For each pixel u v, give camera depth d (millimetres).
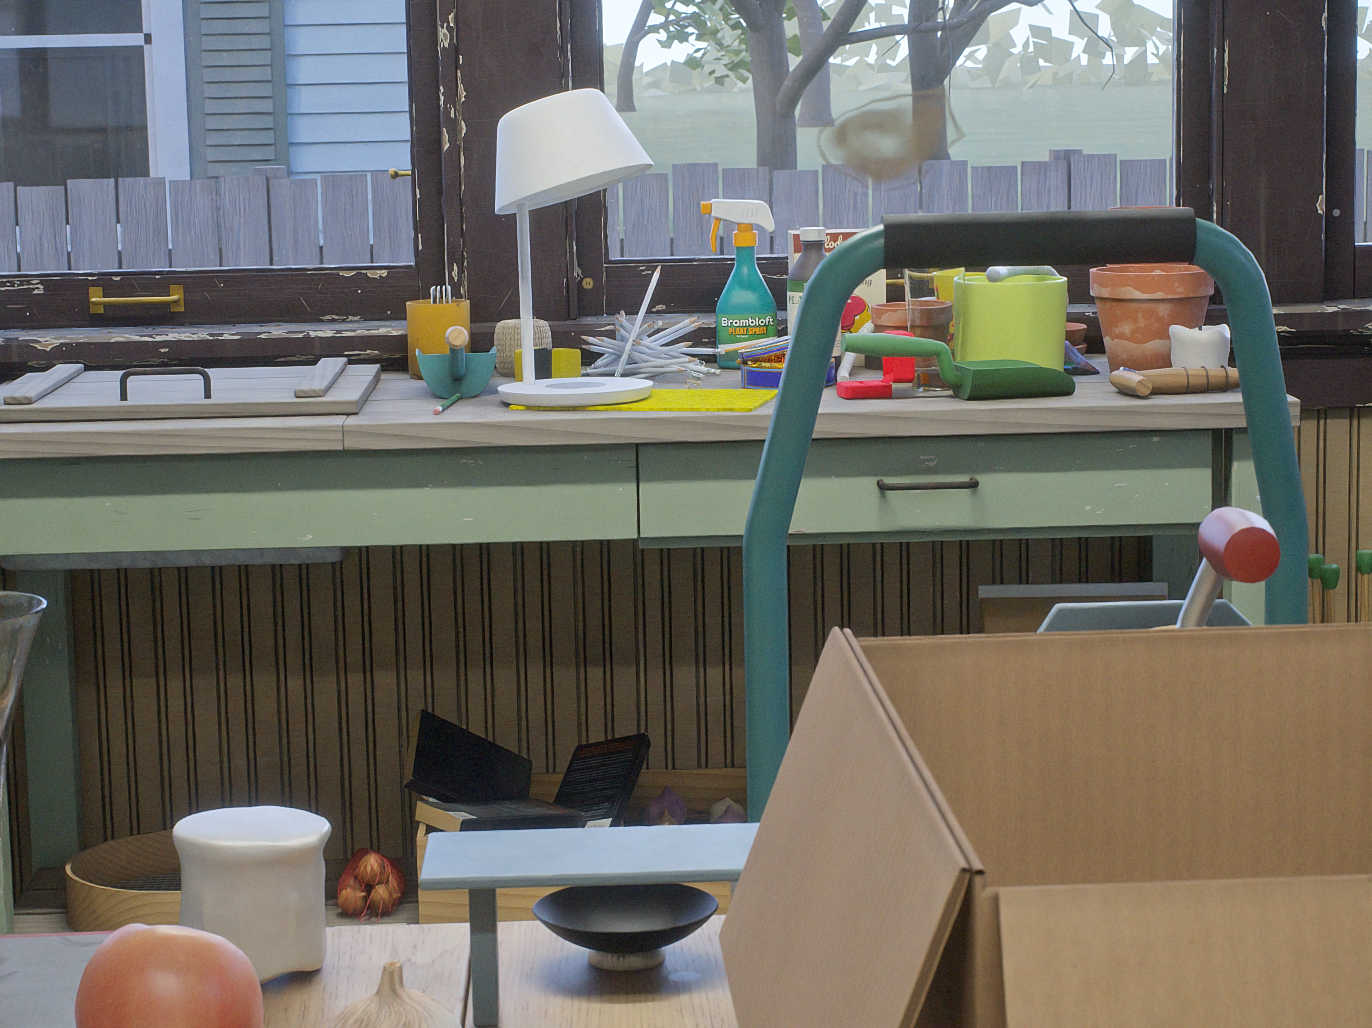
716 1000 1373
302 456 3474
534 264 4034
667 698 4131
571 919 1449
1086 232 1611
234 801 4131
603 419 3450
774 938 953
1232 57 4026
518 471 3486
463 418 3466
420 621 4102
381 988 1243
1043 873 1065
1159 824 1064
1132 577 4128
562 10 3989
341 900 3760
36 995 1393
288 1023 1353
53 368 3838
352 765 4129
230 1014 1219
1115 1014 727
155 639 4101
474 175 4013
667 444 3488
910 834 803
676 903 1460
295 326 4047
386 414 3522
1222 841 1066
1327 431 4107
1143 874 1067
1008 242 1610
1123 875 1067
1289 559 1691
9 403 3528
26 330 4074
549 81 3998
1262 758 1063
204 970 1216
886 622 4126
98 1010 1214
